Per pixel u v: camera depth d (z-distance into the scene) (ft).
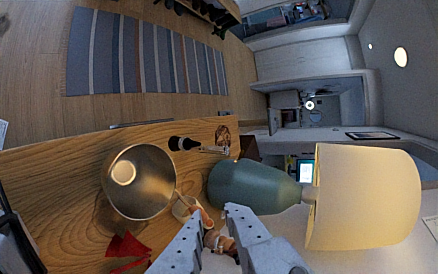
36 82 1.312
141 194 0.577
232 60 7.158
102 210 0.474
